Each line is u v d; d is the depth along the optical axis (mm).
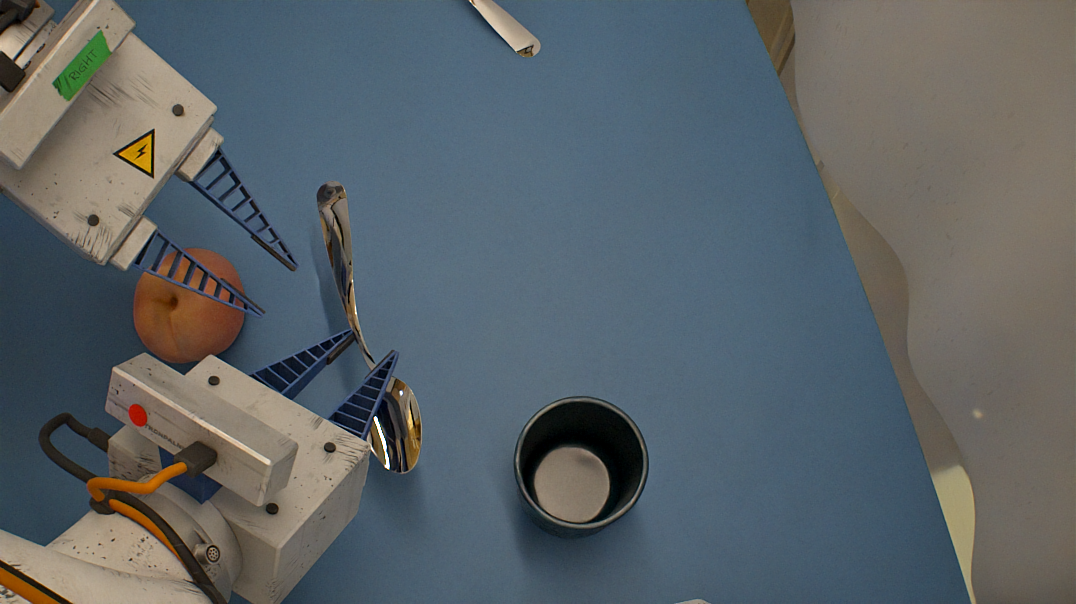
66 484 716
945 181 671
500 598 698
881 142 709
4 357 744
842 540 712
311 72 820
